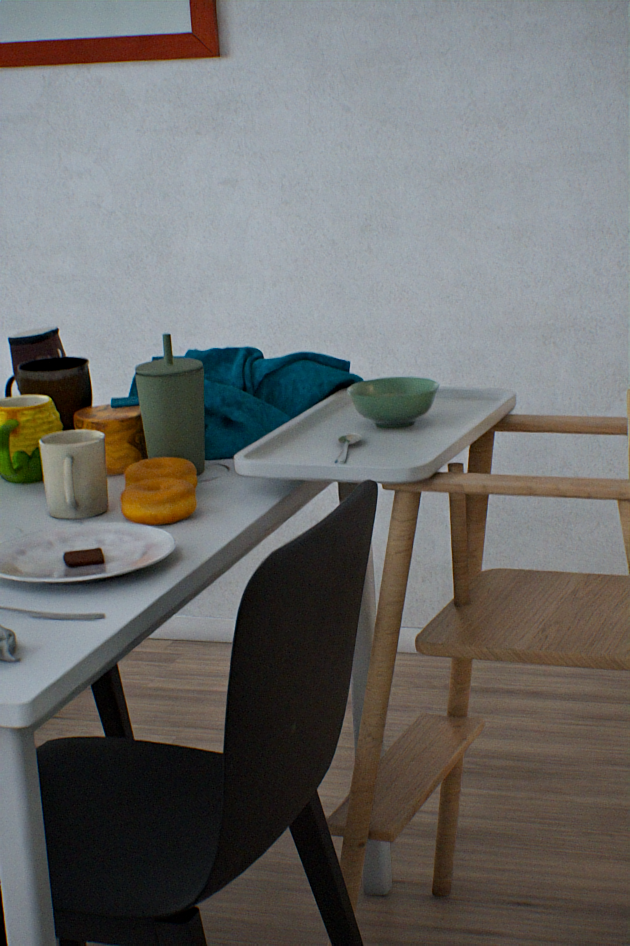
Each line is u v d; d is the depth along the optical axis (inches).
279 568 78.50
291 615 80.24
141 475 98.25
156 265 160.57
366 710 98.55
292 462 96.13
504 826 128.90
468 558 110.24
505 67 147.25
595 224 148.09
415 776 106.57
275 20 152.05
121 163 159.26
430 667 158.20
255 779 81.20
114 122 158.54
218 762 97.26
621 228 147.54
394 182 152.30
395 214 152.93
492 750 141.15
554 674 154.95
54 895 84.33
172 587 85.15
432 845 126.85
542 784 134.92
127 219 160.35
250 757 80.40
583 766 137.41
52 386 106.47
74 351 165.00
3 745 74.82
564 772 136.63
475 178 150.16
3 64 159.47
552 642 97.30
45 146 161.04
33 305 165.13
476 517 109.14
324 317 157.01
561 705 148.60
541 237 149.68
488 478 94.75
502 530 156.78
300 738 84.35
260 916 118.94
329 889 95.64
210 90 155.21
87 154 160.02
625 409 151.01
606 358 150.46
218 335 160.39
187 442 102.01
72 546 91.07
